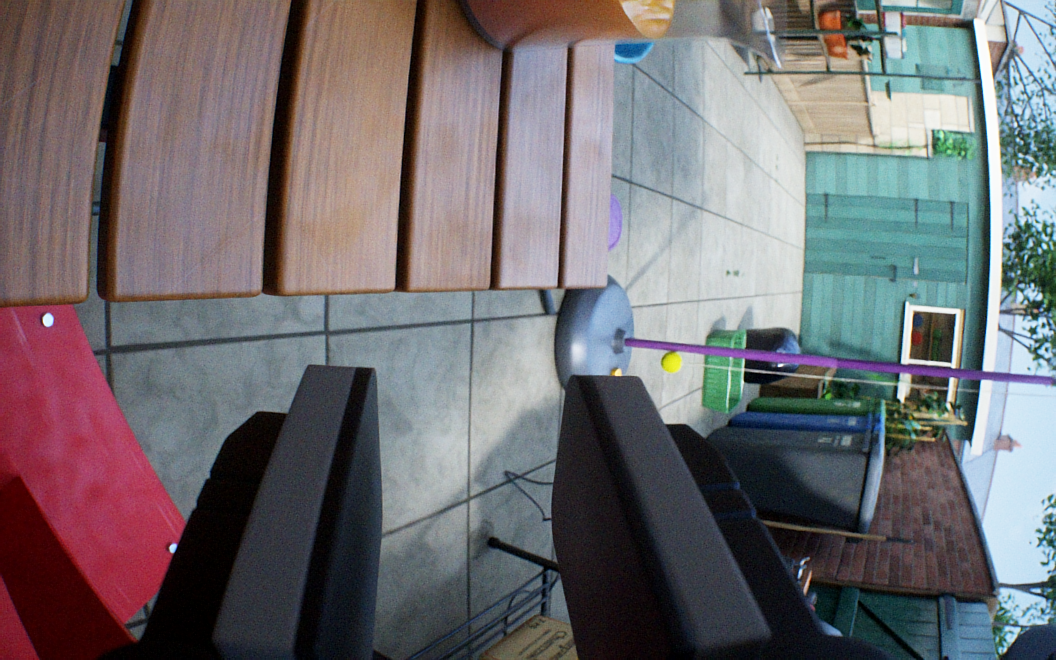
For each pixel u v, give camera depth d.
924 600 2.428
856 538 2.911
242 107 0.198
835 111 5.337
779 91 4.994
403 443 1.346
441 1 0.283
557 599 2.042
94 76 0.144
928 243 5.750
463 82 0.305
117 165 0.158
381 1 0.249
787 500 3.110
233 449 0.050
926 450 4.981
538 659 1.271
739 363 3.477
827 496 2.982
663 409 2.778
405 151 0.283
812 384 4.701
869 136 5.972
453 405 1.494
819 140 6.273
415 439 1.380
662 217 2.595
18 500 0.540
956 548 2.899
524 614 1.458
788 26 3.528
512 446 1.731
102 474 0.724
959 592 2.397
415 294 1.352
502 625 1.743
